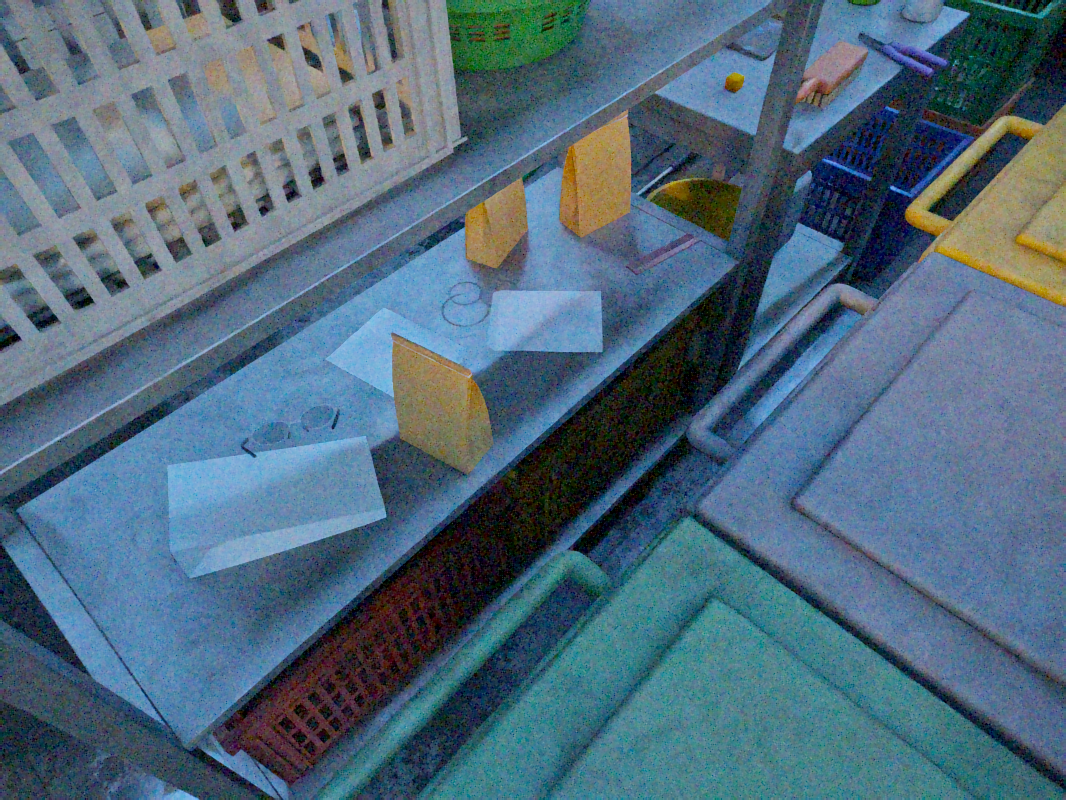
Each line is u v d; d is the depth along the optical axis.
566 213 1.323
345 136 0.577
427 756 1.335
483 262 1.274
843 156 2.288
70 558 0.936
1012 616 0.584
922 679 0.594
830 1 1.482
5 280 0.505
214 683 0.833
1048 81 2.776
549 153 0.702
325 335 1.175
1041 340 0.767
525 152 0.681
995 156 2.470
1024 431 0.695
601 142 1.228
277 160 0.602
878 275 2.119
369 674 1.171
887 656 0.608
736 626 0.581
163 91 0.461
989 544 0.623
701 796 0.507
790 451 0.704
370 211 0.628
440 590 1.203
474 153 0.681
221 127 0.500
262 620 0.878
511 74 0.771
